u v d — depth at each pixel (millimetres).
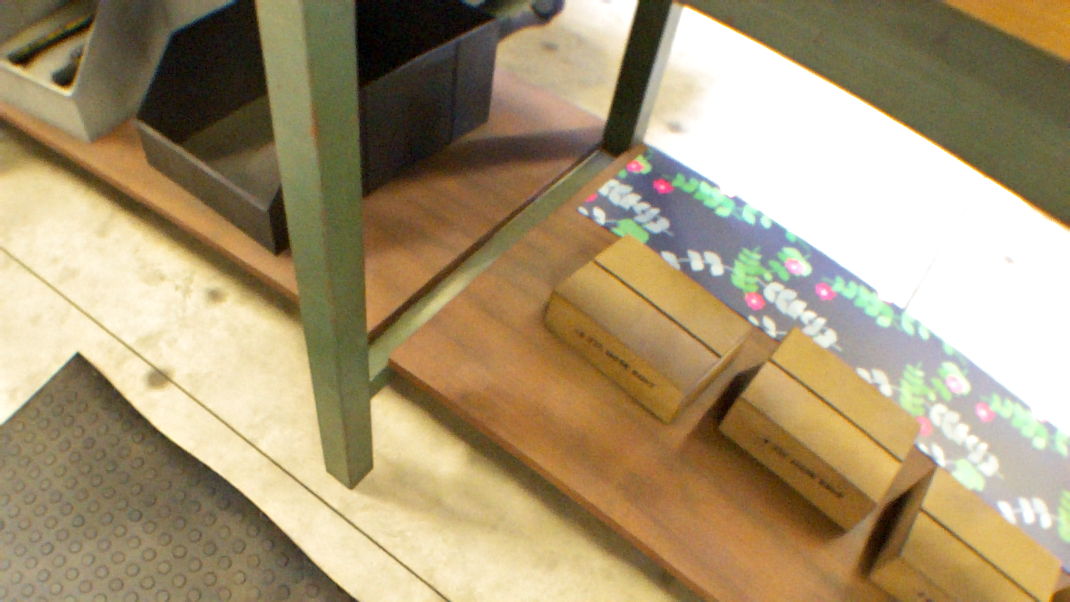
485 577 1053
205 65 961
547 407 889
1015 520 857
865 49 257
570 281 870
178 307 1204
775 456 845
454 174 1023
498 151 1044
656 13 842
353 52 499
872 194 1362
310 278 712
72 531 1056
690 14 1566
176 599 1024
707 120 1413
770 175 1360
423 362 907
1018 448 895
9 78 1023
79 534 1054
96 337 1183
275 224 912
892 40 249
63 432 1111
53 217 1282
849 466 791
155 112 963
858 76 267
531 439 874
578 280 871
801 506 854
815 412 814
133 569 1038
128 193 1027
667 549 831
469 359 910
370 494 1091
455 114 995
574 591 1048
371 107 871
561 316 890
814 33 266
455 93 959
